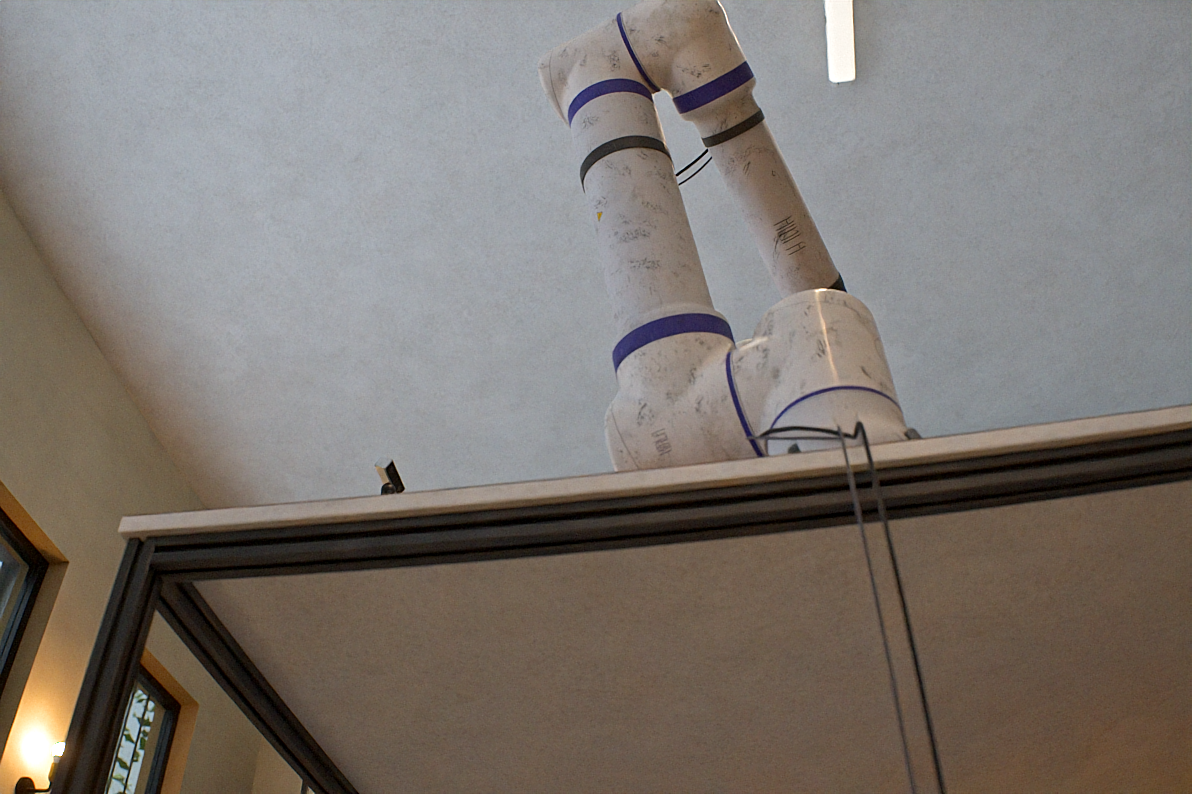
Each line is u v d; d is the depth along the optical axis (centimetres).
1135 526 106.2
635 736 138.6
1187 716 141.3
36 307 381.9
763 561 109.3
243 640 122.0
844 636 120.4
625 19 147.7
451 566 110.0
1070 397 444.2
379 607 115.9
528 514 101.5
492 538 100.1
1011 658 125.5
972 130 349.8
